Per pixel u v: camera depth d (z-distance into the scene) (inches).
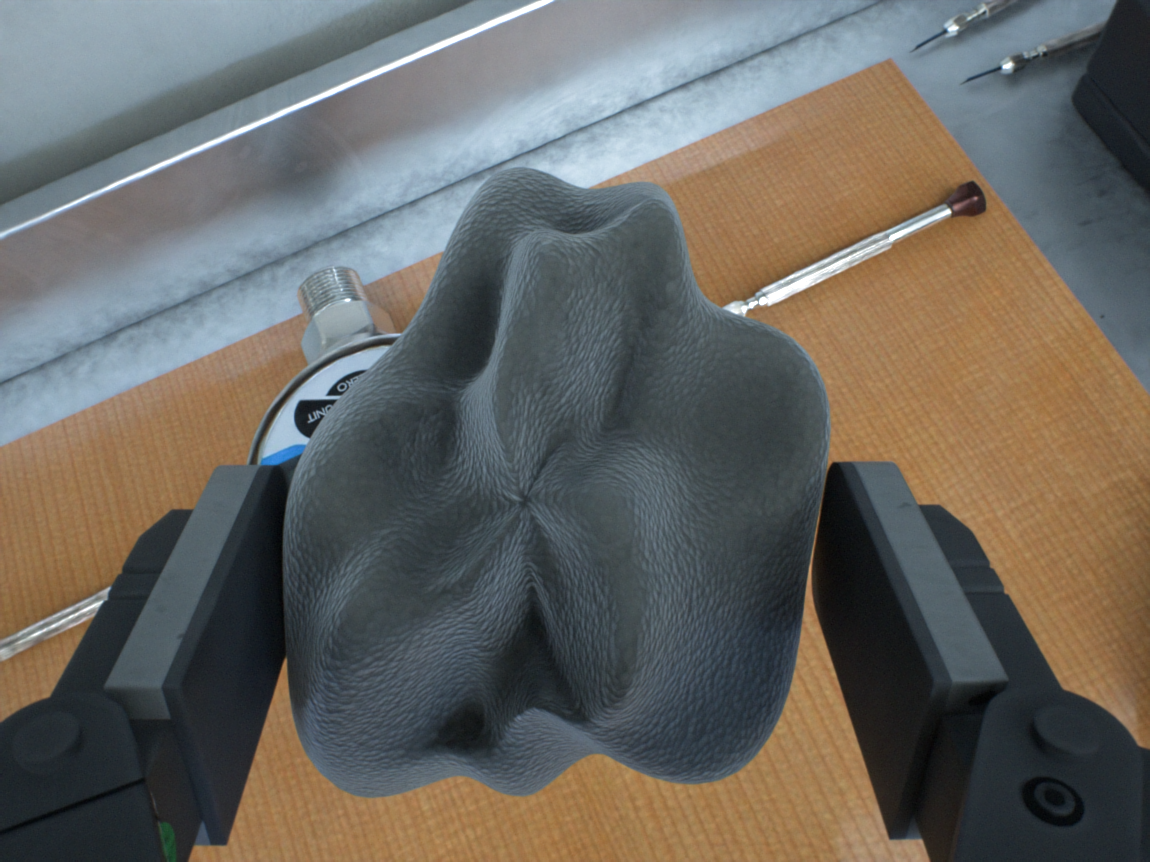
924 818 3.59
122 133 11.59
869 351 11.28
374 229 13.03
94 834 2.78
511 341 3.87
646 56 12.49
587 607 3.91
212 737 3.63
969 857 2.72
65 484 11.99
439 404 4.48
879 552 3.92
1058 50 12.48
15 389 12.81
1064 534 10.19
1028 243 11.55
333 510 4.09
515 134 12.76
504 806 9.88
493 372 3.92
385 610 3.78
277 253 12.88
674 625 3.93
